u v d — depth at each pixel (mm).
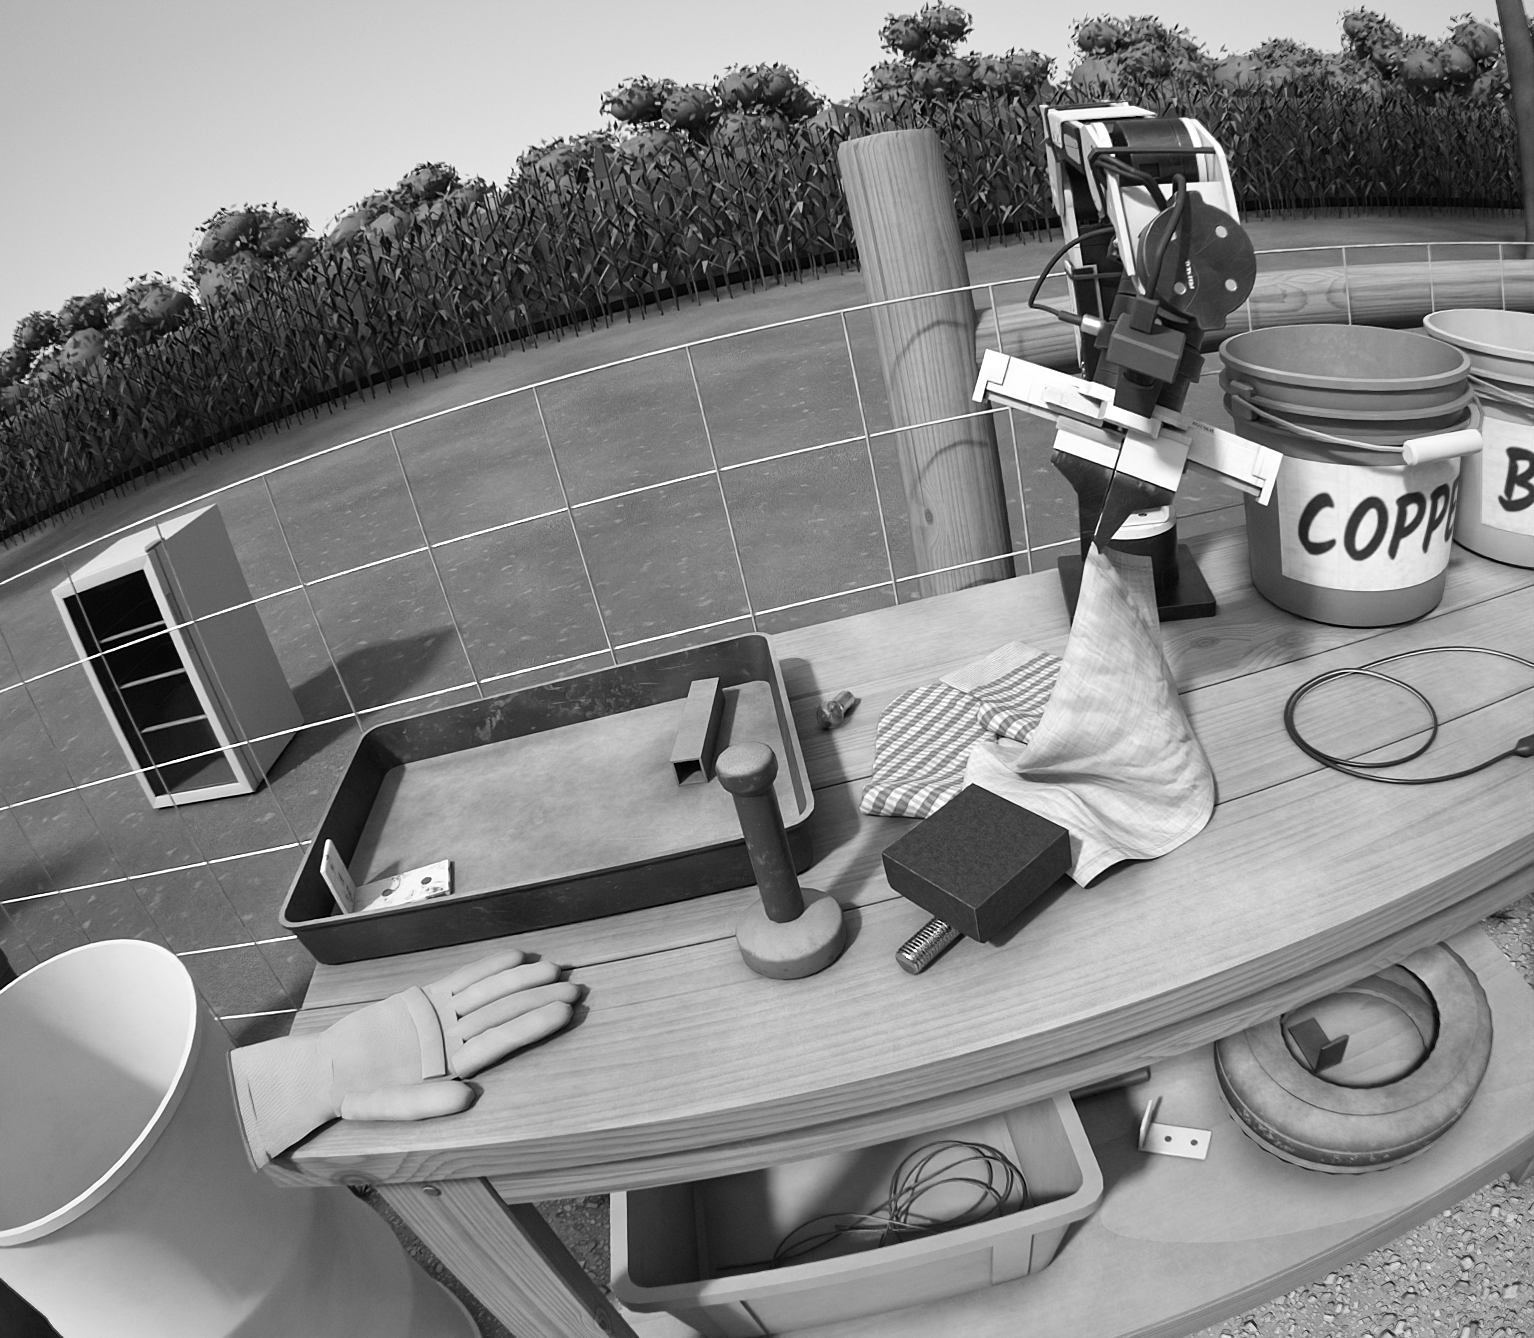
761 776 534
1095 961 534
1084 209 703
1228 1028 586
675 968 612
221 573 2857
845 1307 901
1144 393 490
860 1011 547
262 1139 506
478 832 795
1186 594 865
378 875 766
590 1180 587
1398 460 670
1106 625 567
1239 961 502
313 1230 866
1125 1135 1077
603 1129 506
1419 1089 870
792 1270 813
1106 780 618
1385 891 505
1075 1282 911
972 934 544
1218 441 513
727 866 655
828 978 576
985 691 812
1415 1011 1053
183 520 2787
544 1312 676
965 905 535
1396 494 685
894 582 1038
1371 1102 885
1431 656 701
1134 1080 1131
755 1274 816
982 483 1030
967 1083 516
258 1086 546
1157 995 503
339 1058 559
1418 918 513
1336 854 547
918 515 1071
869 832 696
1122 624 573
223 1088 817
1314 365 855
